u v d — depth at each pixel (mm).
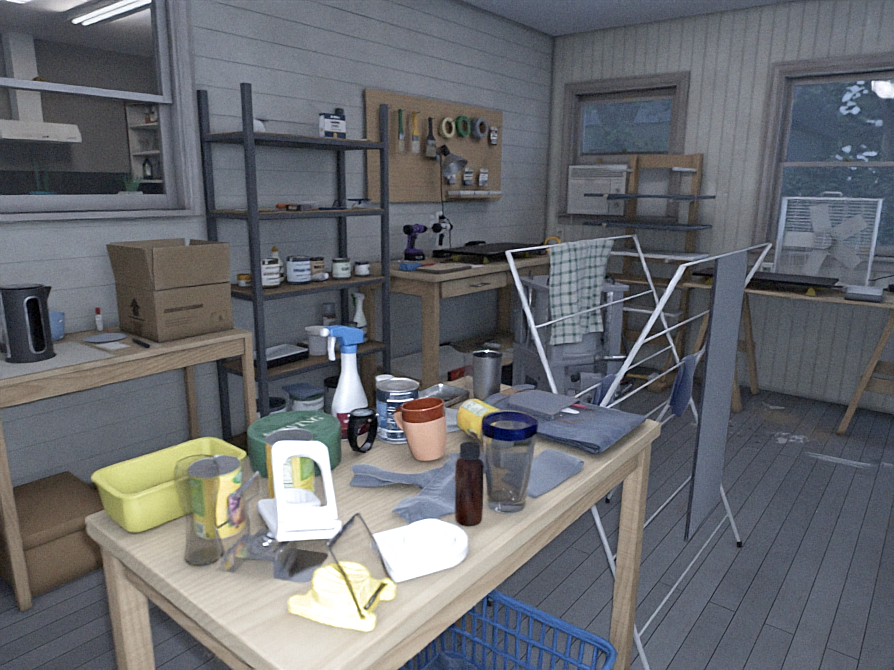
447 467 1088
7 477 1857
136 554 881
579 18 4234
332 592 750
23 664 1730
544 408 1368
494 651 1701
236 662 795
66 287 2361
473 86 4080
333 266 3065
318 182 3217
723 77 4056
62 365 1962
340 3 3150
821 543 2385
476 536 940
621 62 4452
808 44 3733
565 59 4710
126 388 2599
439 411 1169
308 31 3030
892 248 3688
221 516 915
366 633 732
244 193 2892
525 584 2122
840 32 3624
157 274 2209
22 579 1931
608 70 4520
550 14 4147
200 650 1798
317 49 3085
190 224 2713
